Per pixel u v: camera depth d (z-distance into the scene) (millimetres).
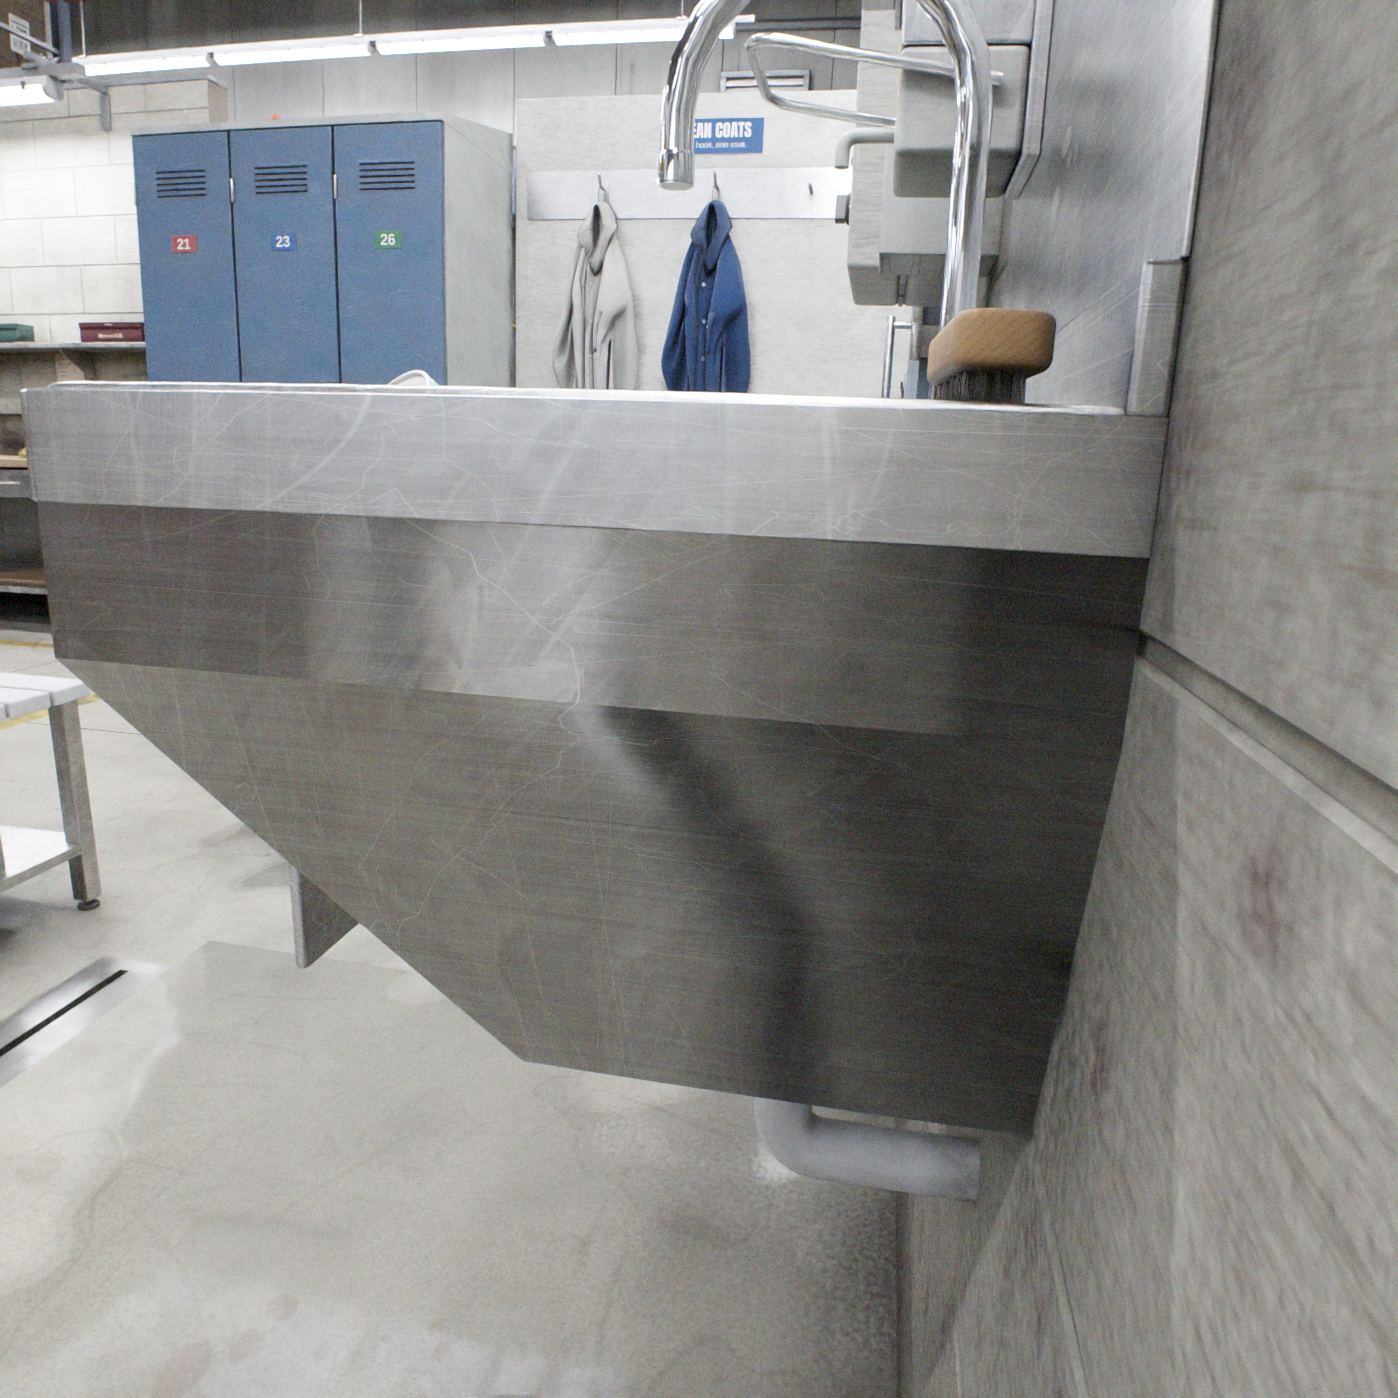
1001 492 317
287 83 9142
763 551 338
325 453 357
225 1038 1422
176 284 2670
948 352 339
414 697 377
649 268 2882
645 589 349
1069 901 363
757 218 2794
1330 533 188
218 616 384
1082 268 450
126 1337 923
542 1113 1294
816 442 324
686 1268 1049
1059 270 514
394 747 390
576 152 2843
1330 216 196
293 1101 1291
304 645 379
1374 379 174
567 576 353
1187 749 263
